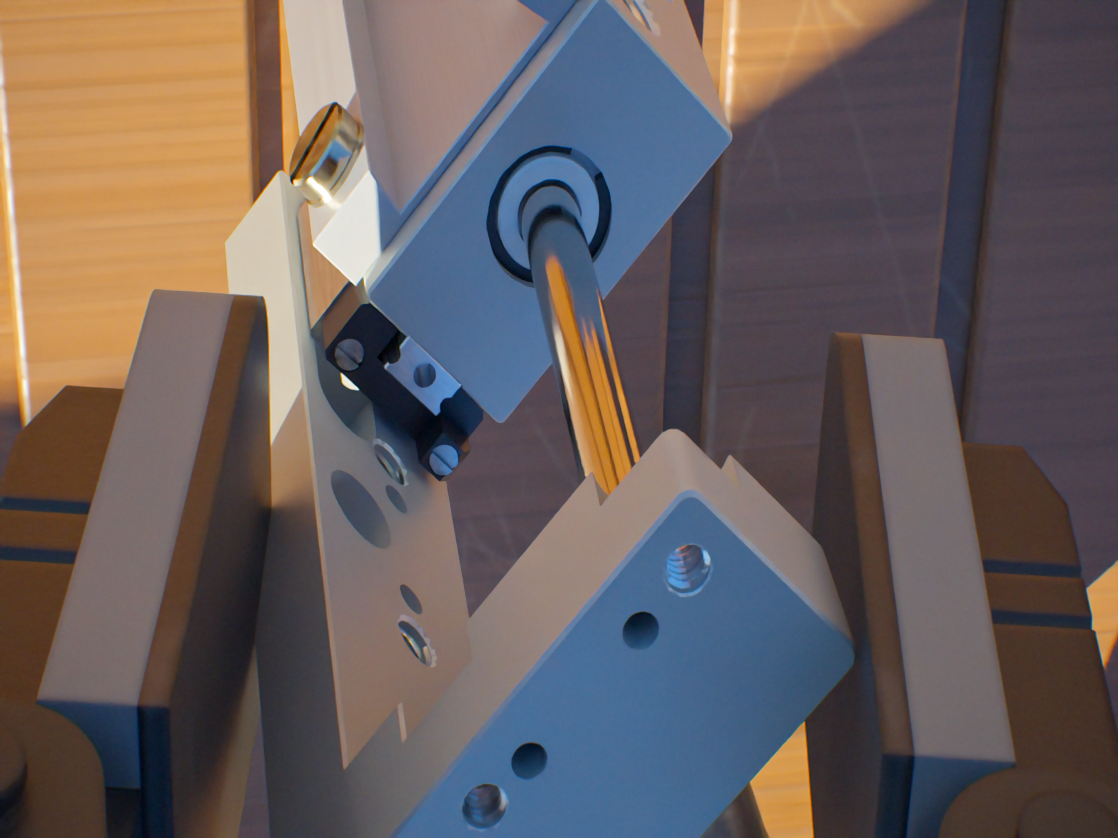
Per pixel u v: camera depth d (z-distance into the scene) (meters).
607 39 0.161
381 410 0.174
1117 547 0.256
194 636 0.130
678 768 0.135
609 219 0.168
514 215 0.166
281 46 0.219
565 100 0.163
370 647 0.152
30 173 0.218
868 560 0.134
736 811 0.235
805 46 0.225
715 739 0.134
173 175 0.221
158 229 0.223
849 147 0.231
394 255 0.166
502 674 0.132
